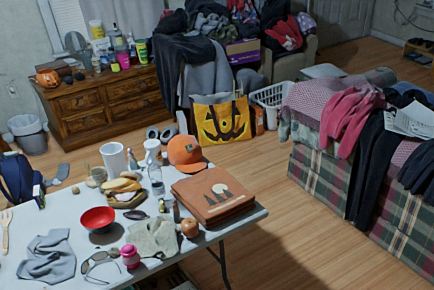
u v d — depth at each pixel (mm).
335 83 2896
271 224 2960
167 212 1901
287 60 4062
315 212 3055
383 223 2696
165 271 2592
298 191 3236
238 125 3644
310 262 2696
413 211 2463
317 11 5015
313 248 2788
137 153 3620
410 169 2270
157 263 1676
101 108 3596
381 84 3155
